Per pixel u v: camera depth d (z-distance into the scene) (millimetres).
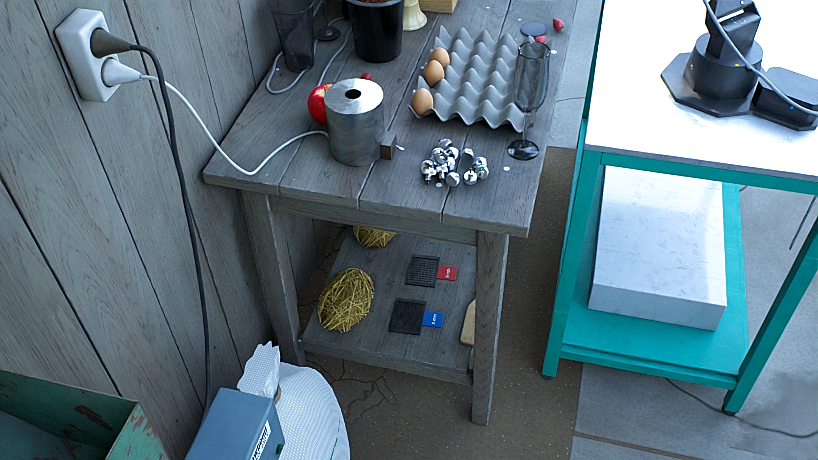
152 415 1414
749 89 1458
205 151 1441
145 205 1269
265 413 1013
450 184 1356
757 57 1430
